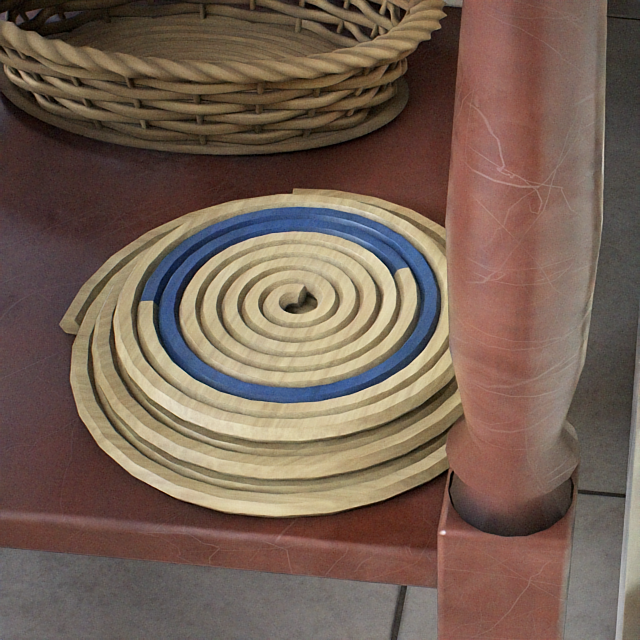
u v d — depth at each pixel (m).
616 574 0.810
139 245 0.649
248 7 0.791
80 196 0.680
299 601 0.784
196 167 0.700
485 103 0.425
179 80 0.664
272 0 0.765
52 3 0.745
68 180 0.687
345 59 0.674
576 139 0.433
